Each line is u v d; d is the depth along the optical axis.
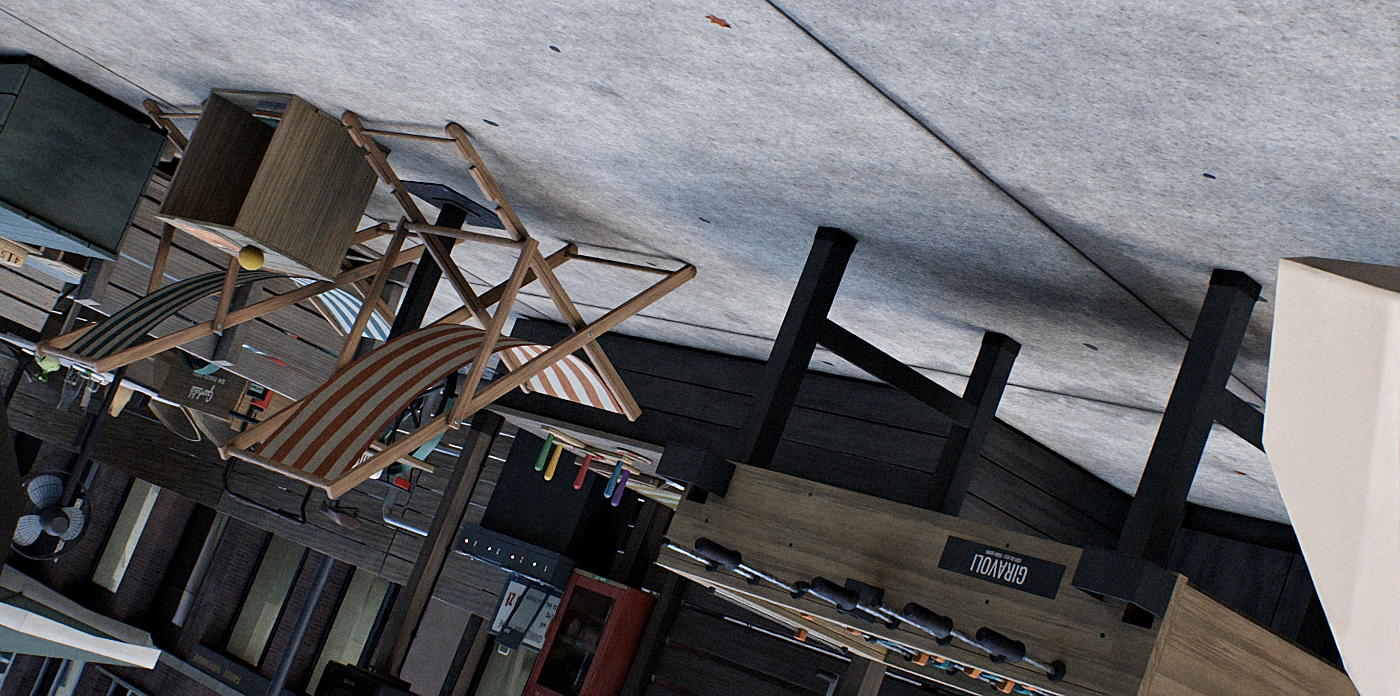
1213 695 3.989
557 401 7.902
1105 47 3.224
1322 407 0.094
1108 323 4.852
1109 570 3.870
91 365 6.380
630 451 7.607
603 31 4.167
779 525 4.700
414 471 11.201
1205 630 3.951
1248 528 6.460
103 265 7.352
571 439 7.970
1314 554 0.096
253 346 7.853
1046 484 6.669
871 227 4.843
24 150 6.923
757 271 5.797
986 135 3.865
